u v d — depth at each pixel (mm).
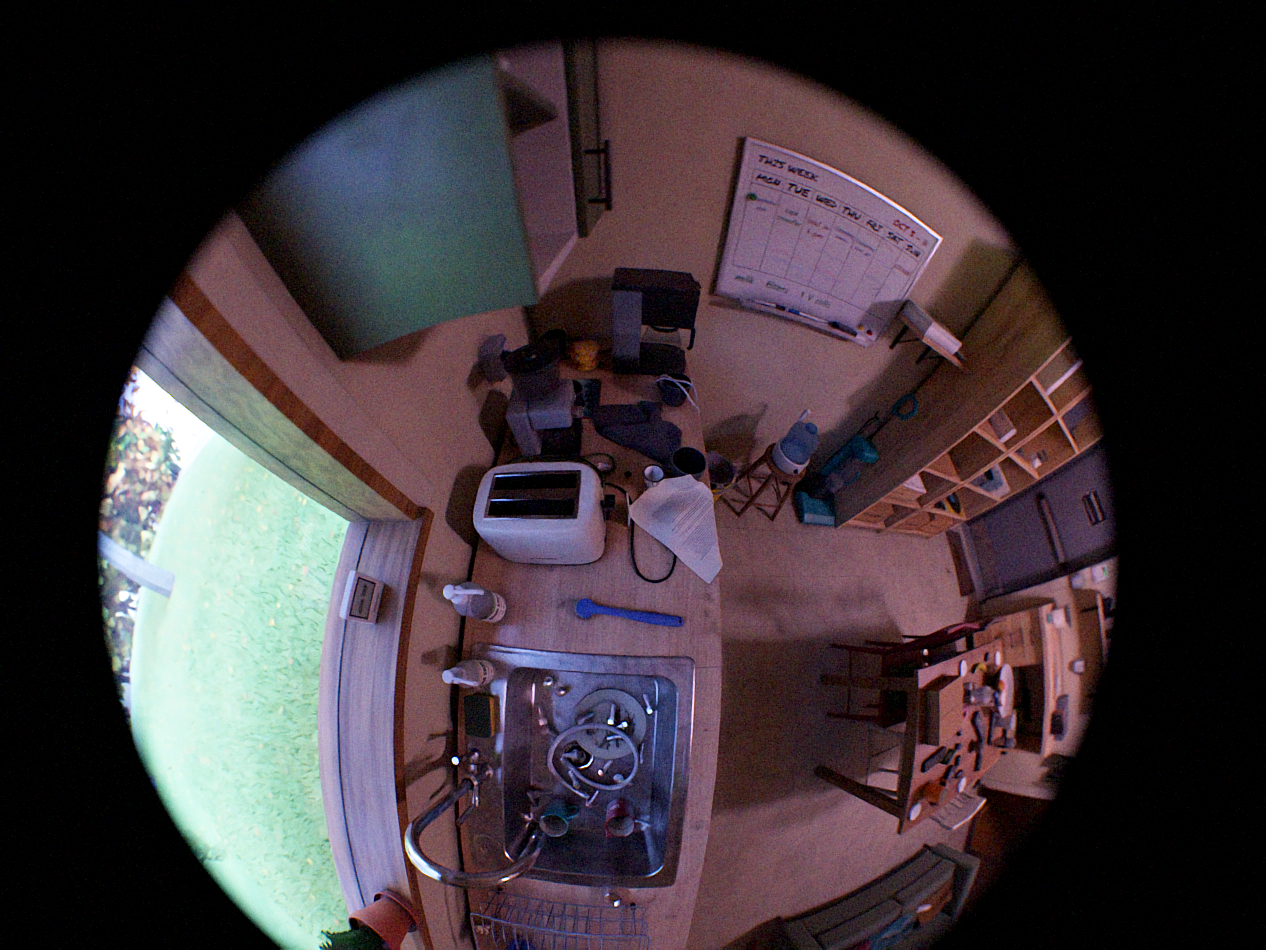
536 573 663
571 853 482
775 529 1660
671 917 342
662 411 825
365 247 111
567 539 515
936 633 656
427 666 487
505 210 120
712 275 673
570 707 727
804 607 1487
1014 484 670
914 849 675
